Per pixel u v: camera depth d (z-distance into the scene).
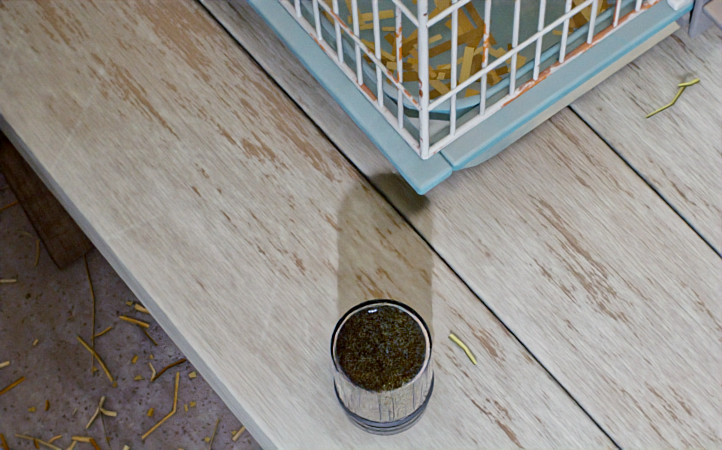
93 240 0.723
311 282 0.680
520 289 0.678
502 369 0.662
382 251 0.686
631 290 0.677
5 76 0.727
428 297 0.676
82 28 0.738
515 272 0.681
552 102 0.622
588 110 0.715
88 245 1.558
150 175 0.703
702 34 0.732
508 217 0.693
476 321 0.671
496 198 0.697
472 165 0.695
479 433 0.650
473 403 0.656
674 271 0.681
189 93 0.721
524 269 0.682
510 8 0.734
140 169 0.705
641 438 0.649
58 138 0.712
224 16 0.740
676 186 0.698
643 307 0.674
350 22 0.731
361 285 0.679
